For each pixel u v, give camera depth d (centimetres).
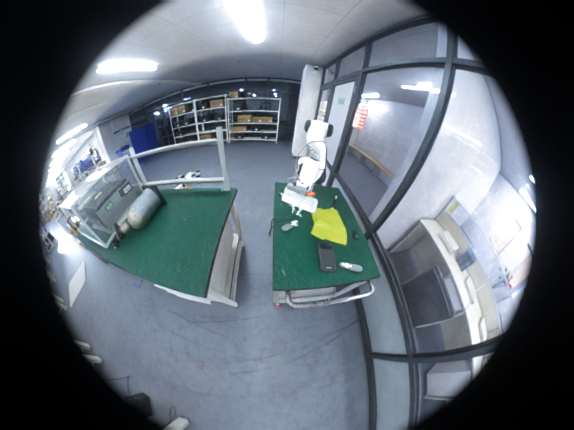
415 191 83.8
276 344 80.1
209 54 98.9
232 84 393.0
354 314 102.3
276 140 461.5
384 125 303.6
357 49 71.1
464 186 74.3
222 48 90.5
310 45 94.5
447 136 42.0
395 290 67.2
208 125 564.7
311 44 91.0
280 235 71.2
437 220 115.8
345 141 150.8
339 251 67.4
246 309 100.4
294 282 53.6
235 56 131.4
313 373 59.8
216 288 71.2
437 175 69.3
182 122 349.1
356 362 63.9
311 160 60.8
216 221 72.3
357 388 41.0
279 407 31.2
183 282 44.0
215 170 275.1
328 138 206.2
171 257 50.6
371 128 370.7
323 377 56.0
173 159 326.8
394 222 114.8
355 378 50.5
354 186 291.5
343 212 91.4
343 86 128.6
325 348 78.3
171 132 530.5
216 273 74.4
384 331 64.2
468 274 51.1
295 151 348.2
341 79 125.1
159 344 47.7
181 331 67.8
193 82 237.4
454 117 28.7
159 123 459.7
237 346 73.3
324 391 44.2
